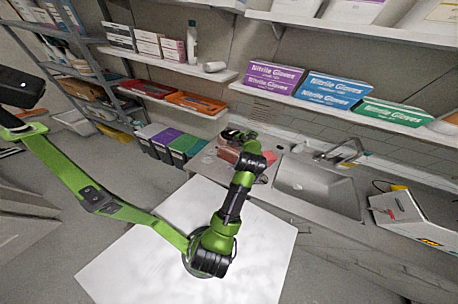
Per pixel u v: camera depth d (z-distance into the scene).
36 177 1.438
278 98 0.629
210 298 0.413
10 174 1.428
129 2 0.773
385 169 0.910
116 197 0.220
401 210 0.603
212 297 0.415
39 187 1.366
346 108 0.591
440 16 0.347
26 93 0.216
